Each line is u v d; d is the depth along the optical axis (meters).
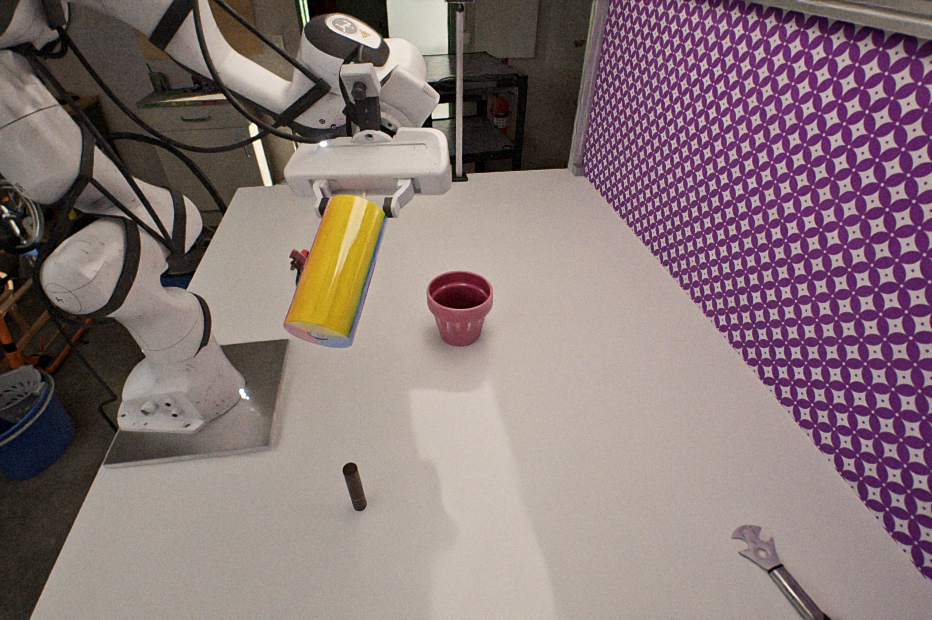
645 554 0.676
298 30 2.749
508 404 0.893
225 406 0.849
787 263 0.851
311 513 0.720
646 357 0.995
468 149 2.581
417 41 4.215
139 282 0.632
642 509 0.730
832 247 0.755
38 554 1.504
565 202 1.563
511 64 3.032
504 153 2.565
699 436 0.838
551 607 0.621
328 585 0.639
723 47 0.954
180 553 0.668
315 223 1.434
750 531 0.699
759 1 0.800
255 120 0.495
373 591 0.635
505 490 0.755
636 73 1.301
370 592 0.633
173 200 0.698
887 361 0.680
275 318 1.082
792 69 0.794
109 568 0.648
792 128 0.808
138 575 0.642
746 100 0.908
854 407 0.740
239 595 0.626
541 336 1.044
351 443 0.821
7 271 2.616
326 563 0.662
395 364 0.972
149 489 0.745
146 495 0.737
